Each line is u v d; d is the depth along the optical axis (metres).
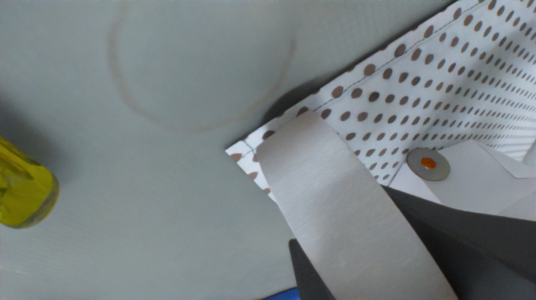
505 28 0.153
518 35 0.165
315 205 0.071
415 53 0.134
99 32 0.076
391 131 0.172
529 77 0.215
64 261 0.132
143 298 0.192
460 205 0.162
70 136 0.092
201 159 0.126
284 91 0.120
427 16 0.124
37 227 0.111
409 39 0.126
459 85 0.172
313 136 0.084
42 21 0.068
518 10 0.147
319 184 0.073
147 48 0.085
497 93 0.206
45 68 0.075
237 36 0.095
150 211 0.134
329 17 0.105
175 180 0.128
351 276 0.063
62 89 0.081
